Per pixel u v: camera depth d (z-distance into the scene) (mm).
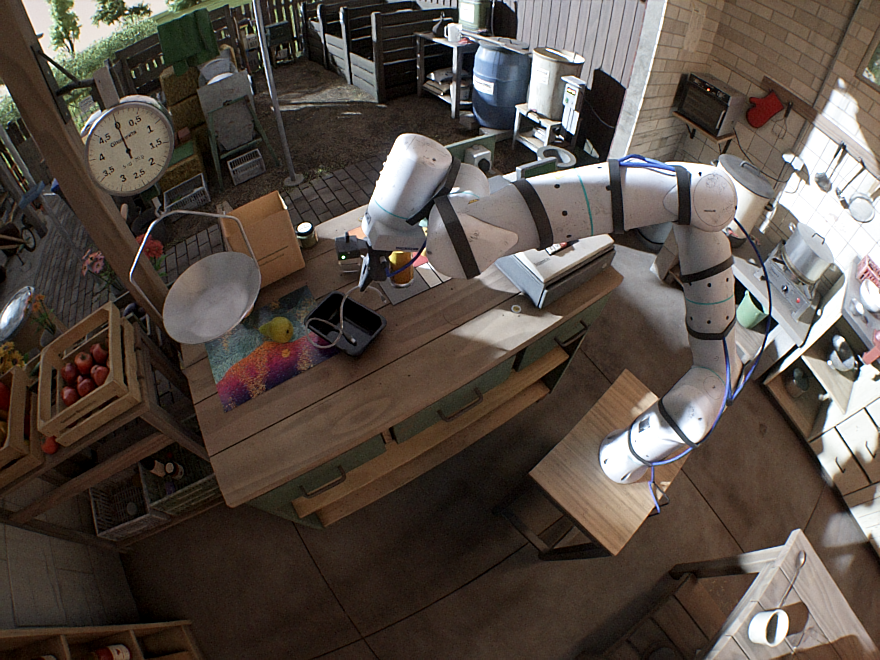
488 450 1677
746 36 1289
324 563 1354
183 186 2727
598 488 878
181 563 1254
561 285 958
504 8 2802
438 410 946
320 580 1306
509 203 513
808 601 510
